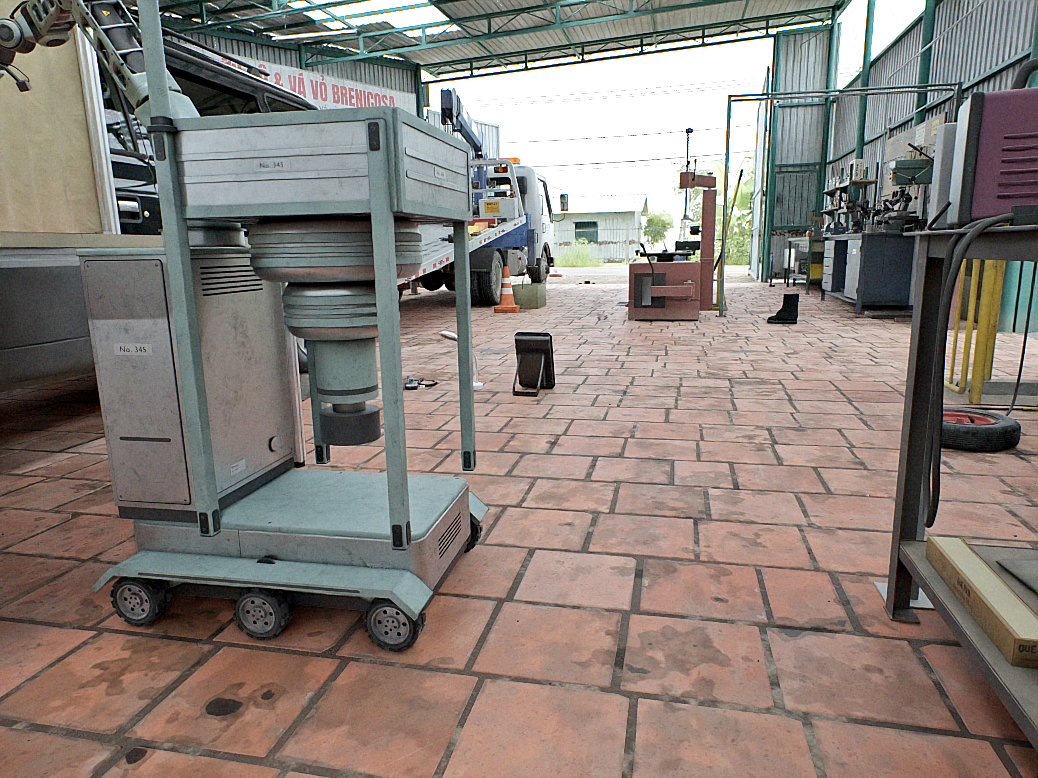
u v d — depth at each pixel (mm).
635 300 7113
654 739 1090
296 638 1394
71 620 1485
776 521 1933
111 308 1353
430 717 1151
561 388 3822
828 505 2045
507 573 1654
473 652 1337
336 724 1139
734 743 1078
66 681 1273
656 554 1740
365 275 1318
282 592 1392
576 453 2608
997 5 6381
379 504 1511
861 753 1054
